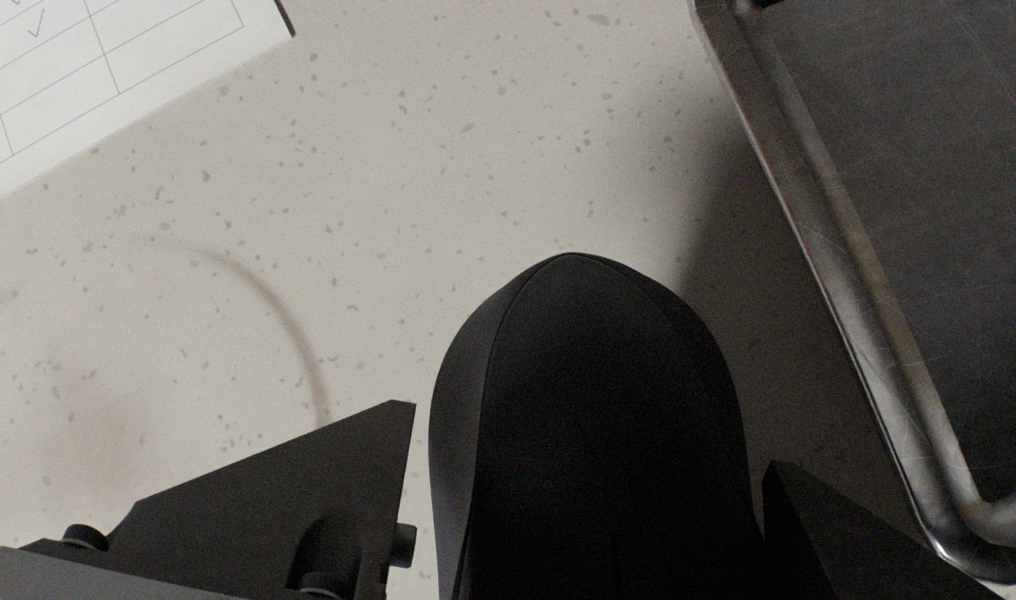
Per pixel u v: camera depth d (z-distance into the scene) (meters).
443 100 0.263
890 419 0.217
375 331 0.250
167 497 0.141
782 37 0.256
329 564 0.140
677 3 0.265
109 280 0.259
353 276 0.254
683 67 0.260
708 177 0.253
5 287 0.261
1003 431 0.228
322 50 0.270
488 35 0.267
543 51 0.264
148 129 0.269
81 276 0.260
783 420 0.237
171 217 0.262
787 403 0.238
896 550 0.163
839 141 0.248
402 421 0.178
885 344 0.221
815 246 0.228
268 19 0.272
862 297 0.224
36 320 0.258
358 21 0.271
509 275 0.251
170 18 0.275
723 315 0.244
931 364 0.233
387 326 0.250
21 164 0.268
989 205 0.241
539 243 0.252
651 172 0.254
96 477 0.247
